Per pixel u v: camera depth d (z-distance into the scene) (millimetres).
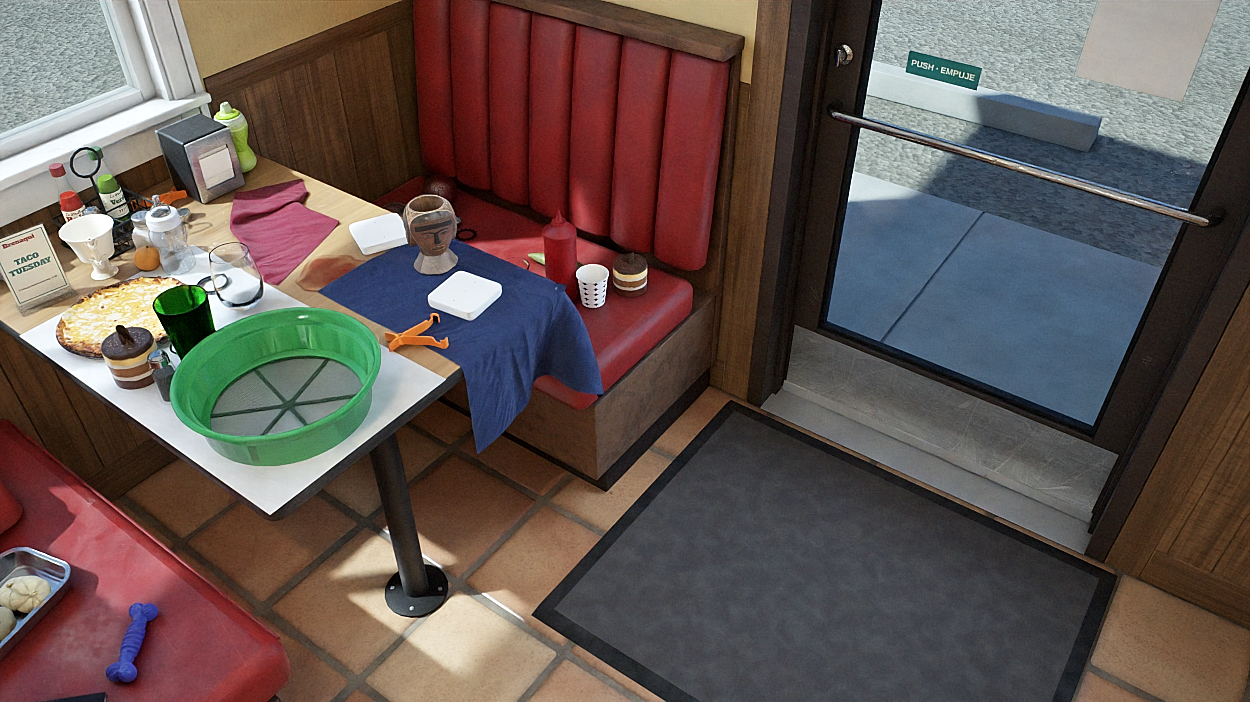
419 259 1882
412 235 1818
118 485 2397
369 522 2357
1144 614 2140
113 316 1756
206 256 1929
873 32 2019
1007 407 2310
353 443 1511
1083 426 2230
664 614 2136
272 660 1548
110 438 2328
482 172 2637
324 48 2417
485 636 2098
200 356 1569
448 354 1684
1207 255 1840
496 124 2509
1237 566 2047
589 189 2417
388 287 1844
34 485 1826
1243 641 2082
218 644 1554
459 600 2173
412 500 2409
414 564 2090
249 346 1635
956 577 2214
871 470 2483
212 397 1579
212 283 1854
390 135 2729
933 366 2400
